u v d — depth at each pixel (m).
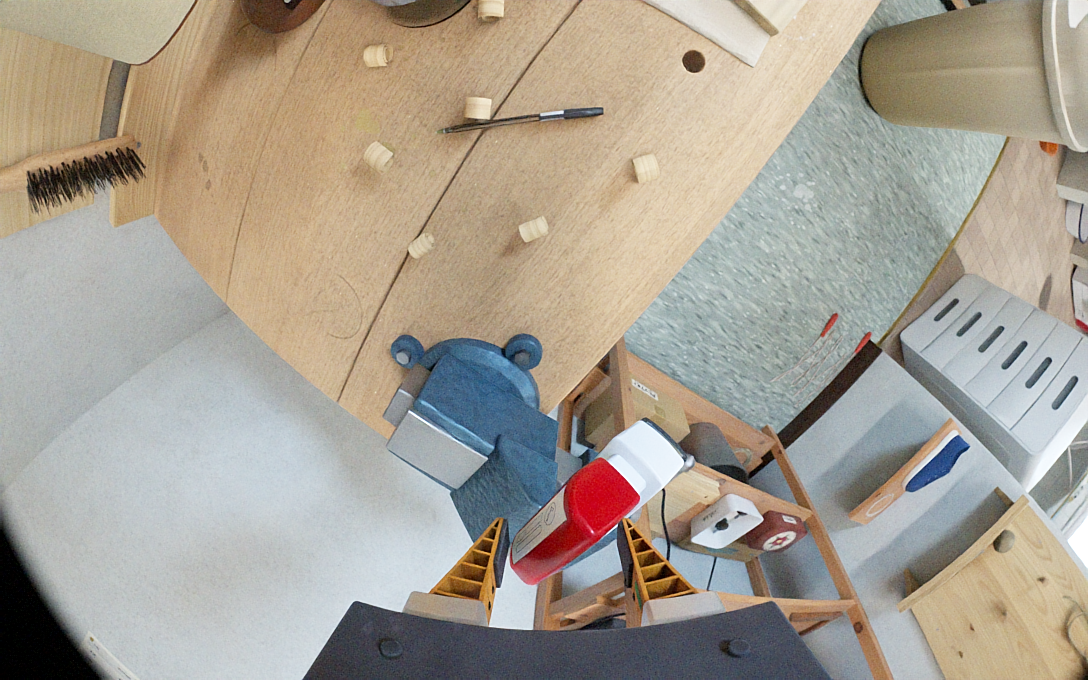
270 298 0.327
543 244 0.309
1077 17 0.238
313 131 0.280
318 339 0.340
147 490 0.230
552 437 0.311
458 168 0.295
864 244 1.207
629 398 0.943
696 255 1.217
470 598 0.086
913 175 1.130
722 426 1.280
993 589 0.312
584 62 0.269
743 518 0.896
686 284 1.246
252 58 0.255
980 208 1.160
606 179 0.294
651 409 1.077
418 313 0.328
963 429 0.743
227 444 0.427
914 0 0.936
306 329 0.337
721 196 0.298
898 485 0.777
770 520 0.889
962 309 1.126
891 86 0.887
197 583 0.193
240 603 0.226
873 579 0.665
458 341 0.328
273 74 0.262
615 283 0.319
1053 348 0.651
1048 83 0.344
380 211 0.301
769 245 1.208
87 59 0.106
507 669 0.053
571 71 0.271
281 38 0.253
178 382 0.416
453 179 0.295
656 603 0.086
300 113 0.274
